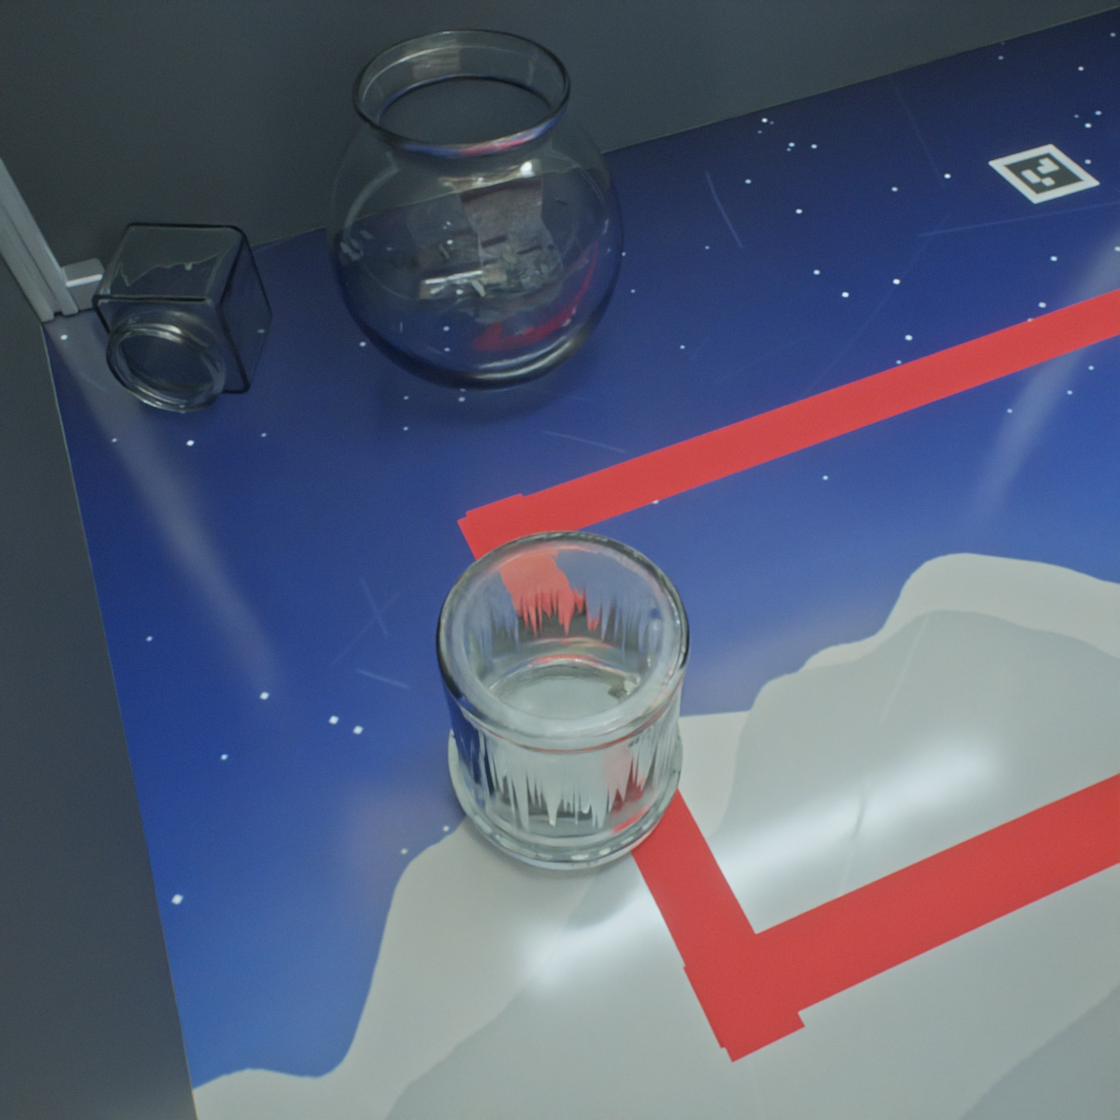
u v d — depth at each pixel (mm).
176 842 356
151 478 456
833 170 585
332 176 541
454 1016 321
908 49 635
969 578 415
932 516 435
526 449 462
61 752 302
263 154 516
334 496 448
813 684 388
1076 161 583
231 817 361
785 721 379
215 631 407
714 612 408
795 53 602
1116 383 479
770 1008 320
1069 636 398
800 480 448
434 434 469
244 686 392
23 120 460
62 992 241
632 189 578
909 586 414
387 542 432
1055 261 532
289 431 471
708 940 332
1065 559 420
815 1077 309
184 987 327
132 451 466
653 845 351
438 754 373
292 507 444
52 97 457
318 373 494
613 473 452
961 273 529
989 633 400
